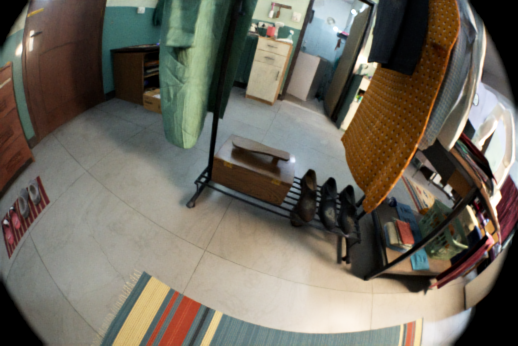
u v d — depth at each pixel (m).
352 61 1.901
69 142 0.836
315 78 2.644
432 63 0.195
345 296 0.547
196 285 0.516
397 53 0.294
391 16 0.247
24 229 0.245
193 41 0.328
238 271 0.601
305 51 3.838
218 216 0.786
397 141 0.359
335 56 3.614
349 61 2.001
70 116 1.020
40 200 0.424
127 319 0.311
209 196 0.865
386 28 0.287
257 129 1.553
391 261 0.545
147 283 0.456
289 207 0.926
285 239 0.762
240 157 0.696
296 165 1.254
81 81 0.992
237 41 0.597
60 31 0.426
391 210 0.842
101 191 0.679
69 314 0.172
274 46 1.693
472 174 0.192
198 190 0.795
